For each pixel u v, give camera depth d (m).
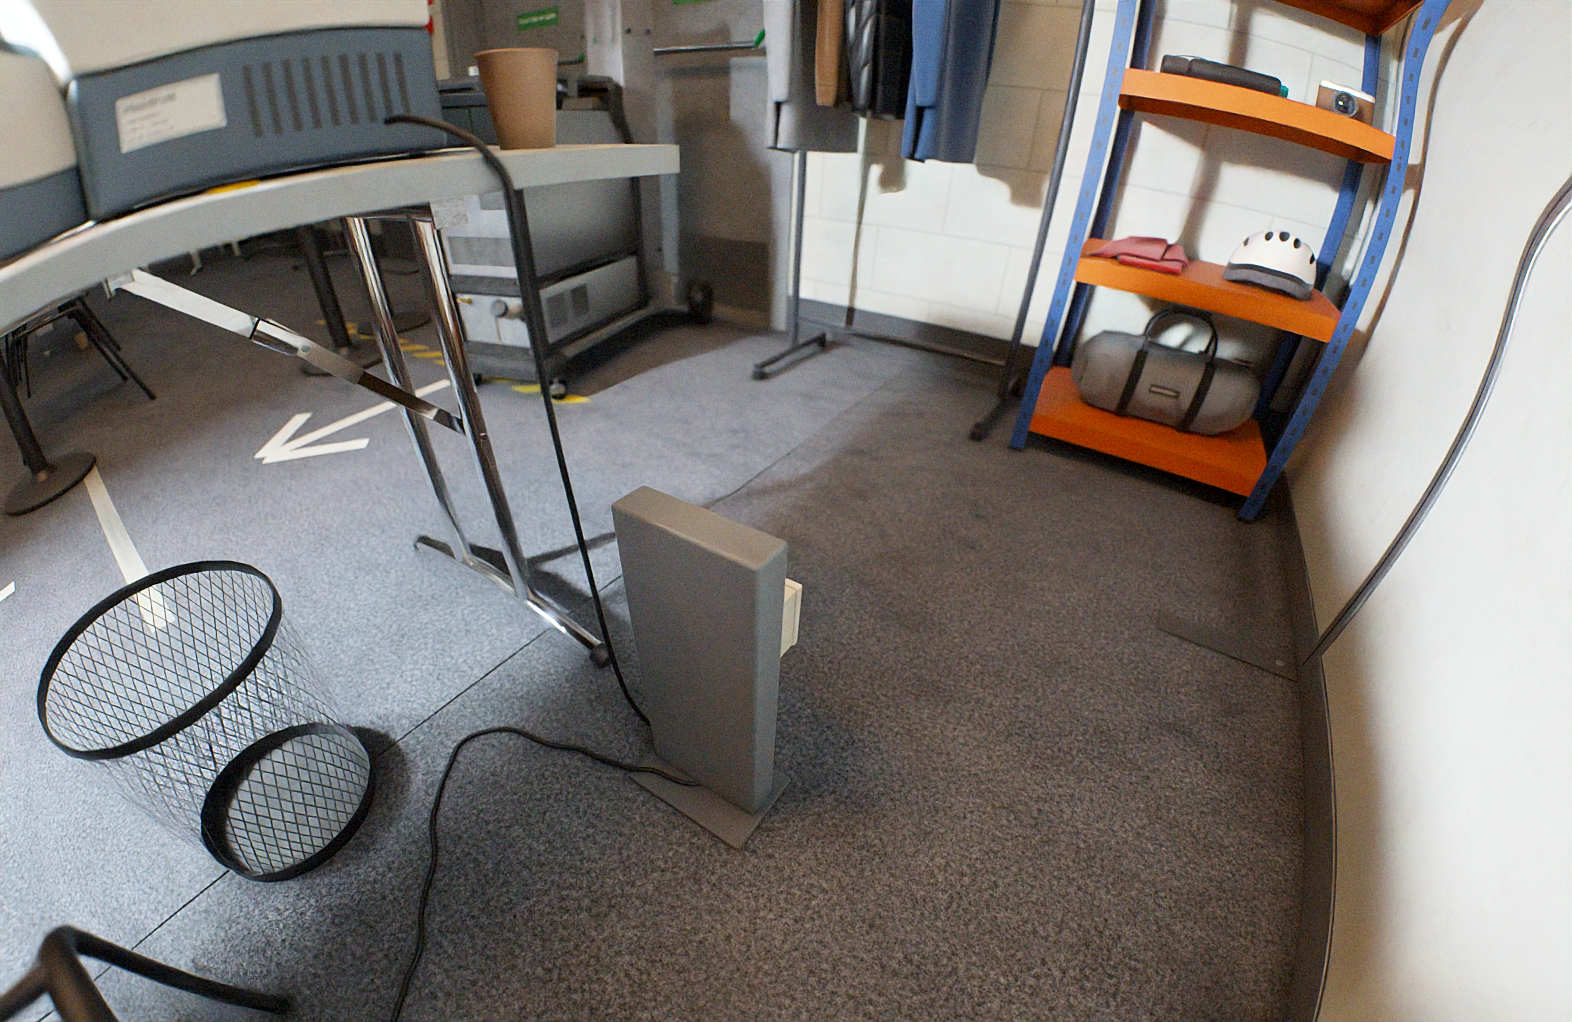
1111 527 1.261
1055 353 1.730
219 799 0.667
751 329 2.315
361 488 1.307
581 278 1.690
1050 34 1.342
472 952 0.569
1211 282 1.136
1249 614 1.036
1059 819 0.716
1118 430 1.403
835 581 1.092
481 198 1.390
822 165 1.882
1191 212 1.397
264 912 0.568
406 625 0.962
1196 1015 0.510
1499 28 0.544
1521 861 0.265
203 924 0.538
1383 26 0.777
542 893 0.629
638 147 0.466
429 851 0.657
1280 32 1.030
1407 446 0.778
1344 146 1.060
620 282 1.887
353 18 0.319
